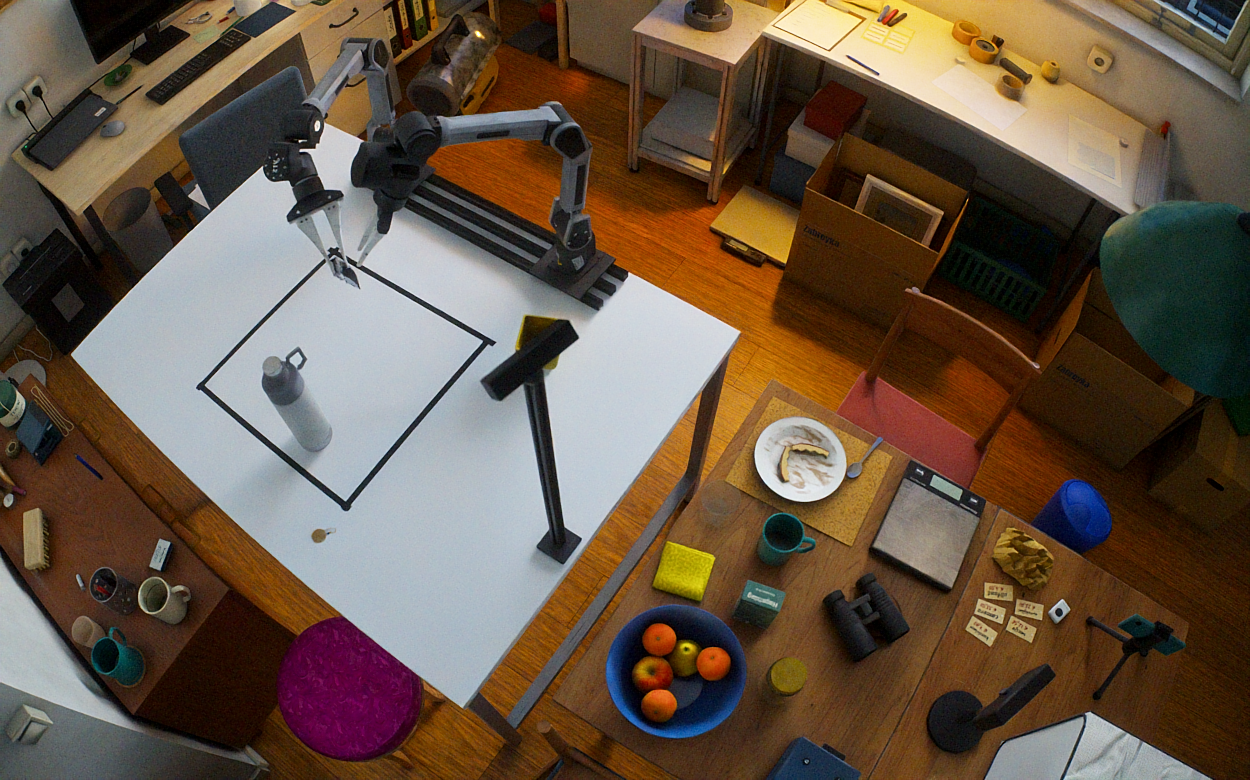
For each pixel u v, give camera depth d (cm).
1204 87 214.7
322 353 167.6
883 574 157.7
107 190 285.1
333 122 305.0
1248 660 213.3
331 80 144.6
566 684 146.2
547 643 223.7
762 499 165.8
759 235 296.5
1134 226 95.9
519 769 204.8
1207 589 228.2
